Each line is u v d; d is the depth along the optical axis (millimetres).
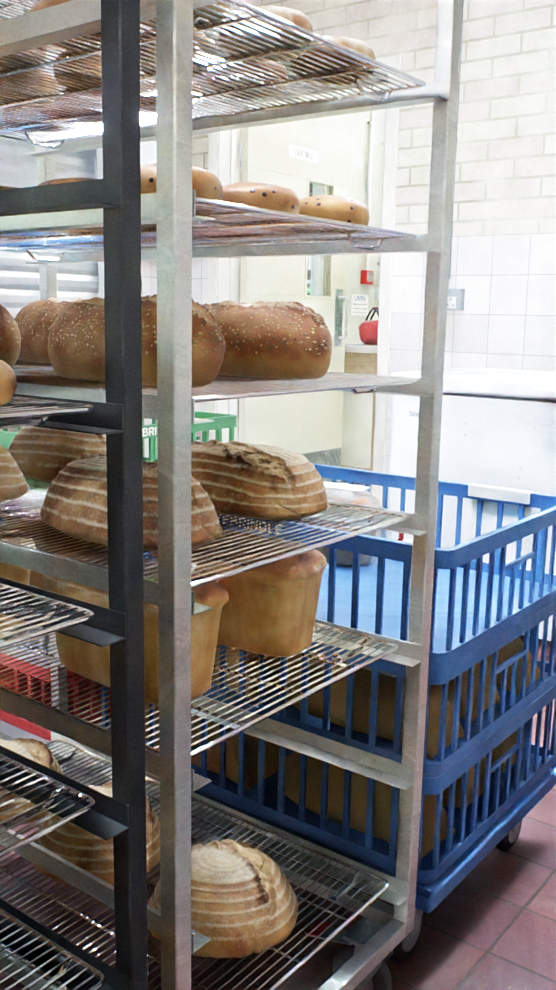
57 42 940
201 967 1503
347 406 5613
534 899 1697
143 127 1459
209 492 1230
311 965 1513
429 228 1203
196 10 899
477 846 1571
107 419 802
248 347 1169
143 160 4160
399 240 1230
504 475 2980
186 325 838
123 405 792
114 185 758
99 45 1028
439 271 1203
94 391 939
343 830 1526
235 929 1182
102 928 1256
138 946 897
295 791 1631
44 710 1065
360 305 5993
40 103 1315
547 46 3386
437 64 1164
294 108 1300
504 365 3662
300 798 1573
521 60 3451
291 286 4872
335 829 1589
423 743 1342
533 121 3456
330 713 1559
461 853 1523
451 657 1390
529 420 2904
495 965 1519
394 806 1457
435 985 1471
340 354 5319
